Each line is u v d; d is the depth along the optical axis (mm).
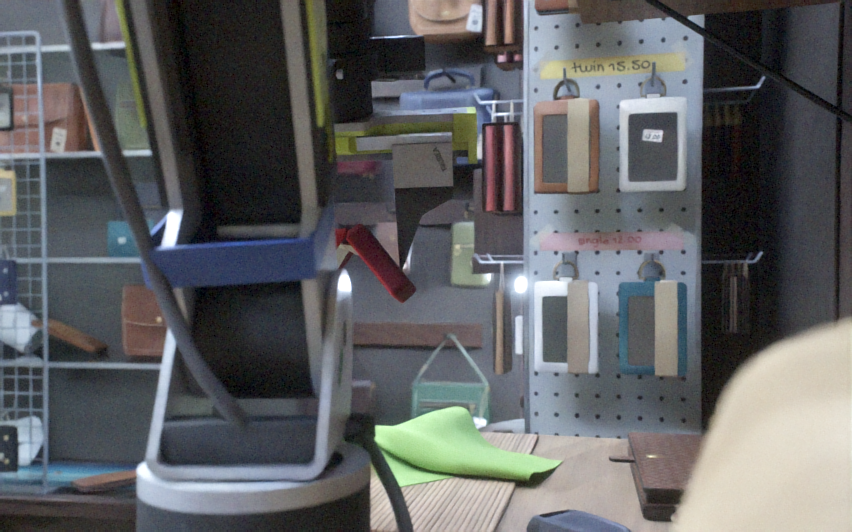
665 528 578
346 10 511
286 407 2362
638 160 1016
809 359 135
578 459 770
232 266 332
